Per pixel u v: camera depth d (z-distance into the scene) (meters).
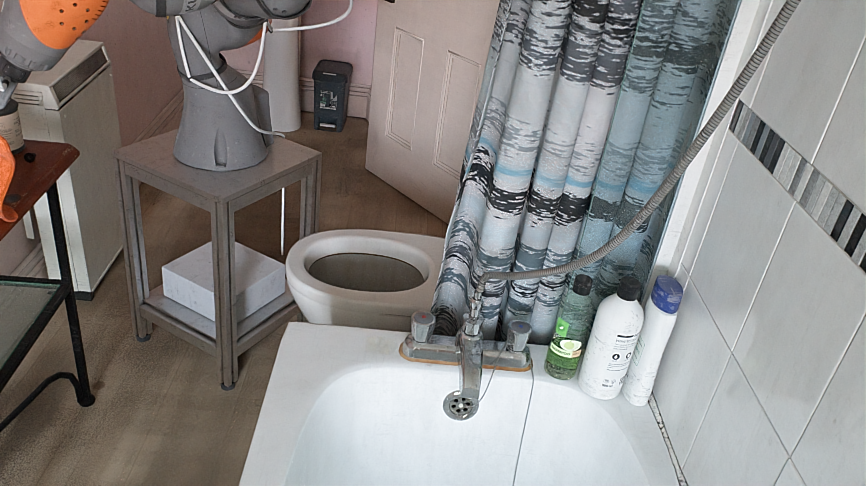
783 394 0.922
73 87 2.000
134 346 2.129
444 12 2.690
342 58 3.762
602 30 1.182
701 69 1.295
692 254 1.240
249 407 1.976
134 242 1.969
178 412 1.928
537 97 1.218
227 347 1.932
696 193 1.242
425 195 3.060
